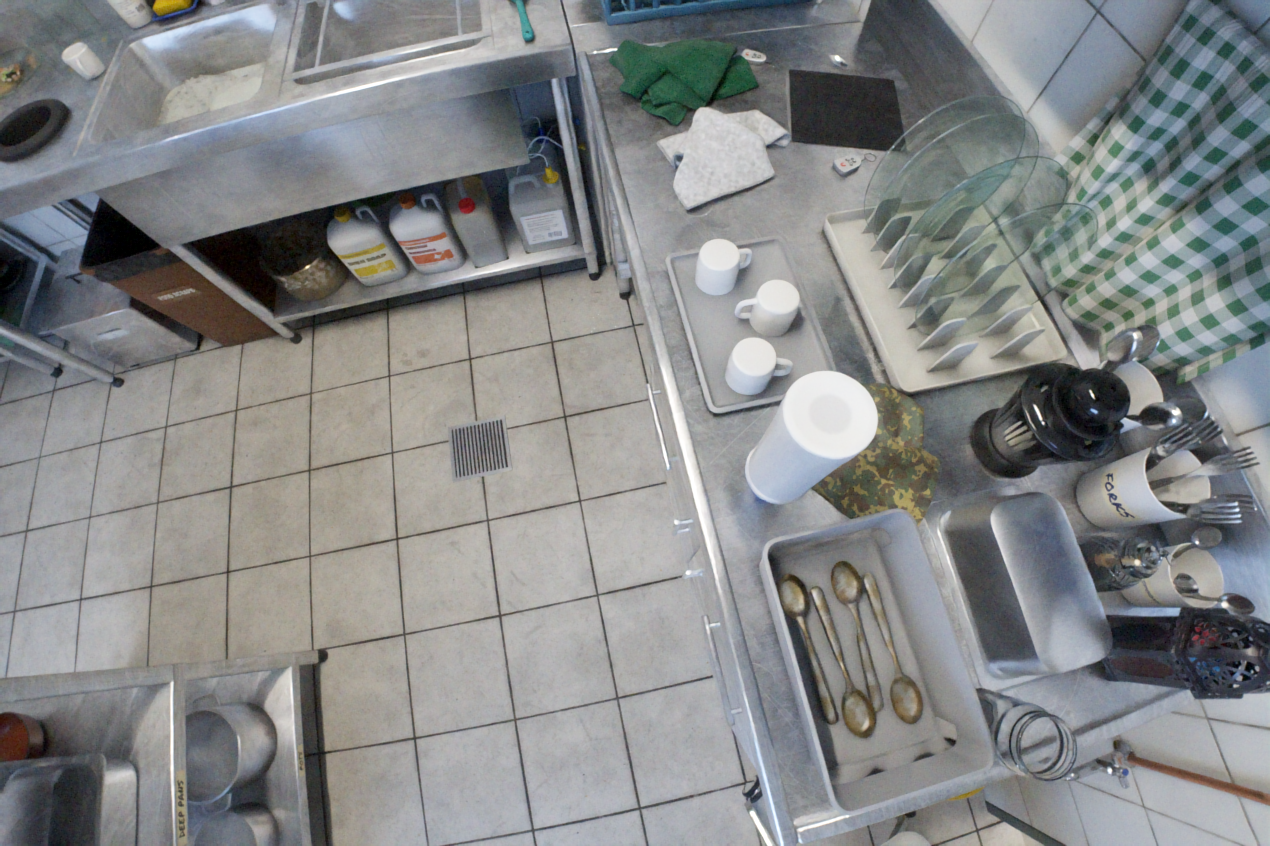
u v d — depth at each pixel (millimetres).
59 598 1478
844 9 1094
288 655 1265
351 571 1516
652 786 1306
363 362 1773
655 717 1368
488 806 1289
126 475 1633
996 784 1207
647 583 1497
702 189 878
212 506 1592
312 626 1458
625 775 1316
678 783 1307
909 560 588
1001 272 750
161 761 853
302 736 1229
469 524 1565
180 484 1620
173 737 871
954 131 905
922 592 572
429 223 1497
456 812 1283
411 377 1749
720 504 694
